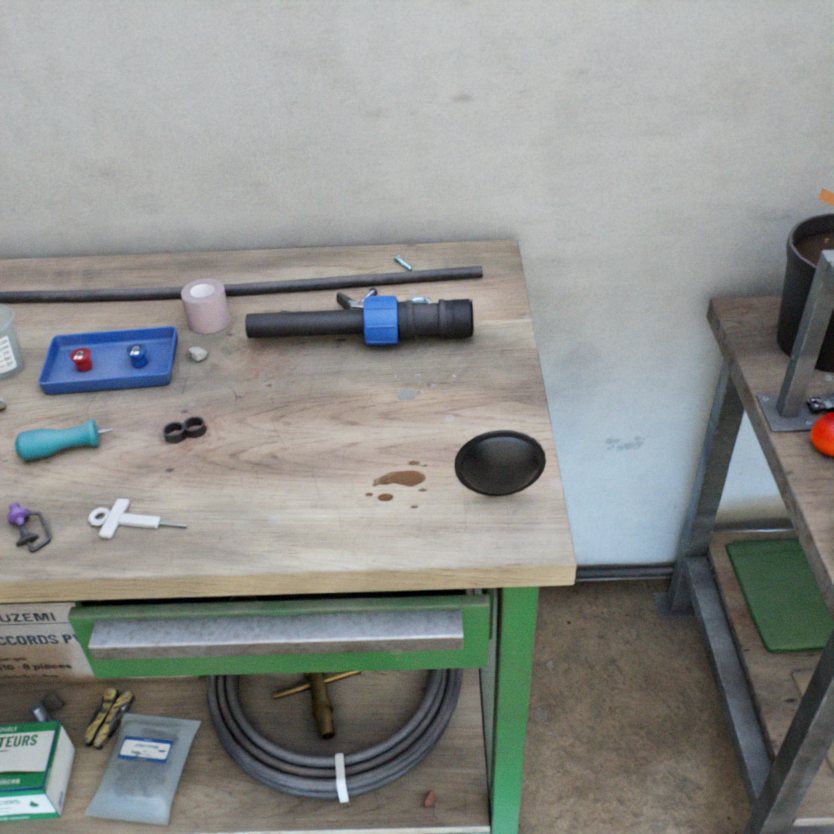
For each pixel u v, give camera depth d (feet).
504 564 3.052
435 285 4.264
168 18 3.897
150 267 4.481
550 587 6.374
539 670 5.898
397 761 4.628
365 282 4.252
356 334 4.013
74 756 4.888
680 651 5.957
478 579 3.094
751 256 4.681
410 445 3.487
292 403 3.695
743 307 4.697
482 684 5.167
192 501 3.322
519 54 4.003
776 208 4.502
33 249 4.636
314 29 3.930
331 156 4.313
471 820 4.547
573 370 5.166
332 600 3.297
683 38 3.961
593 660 5.935
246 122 4.201
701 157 4.324
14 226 4.549
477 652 3.442
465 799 4.626
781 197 4.463
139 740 4.808
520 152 4.303
